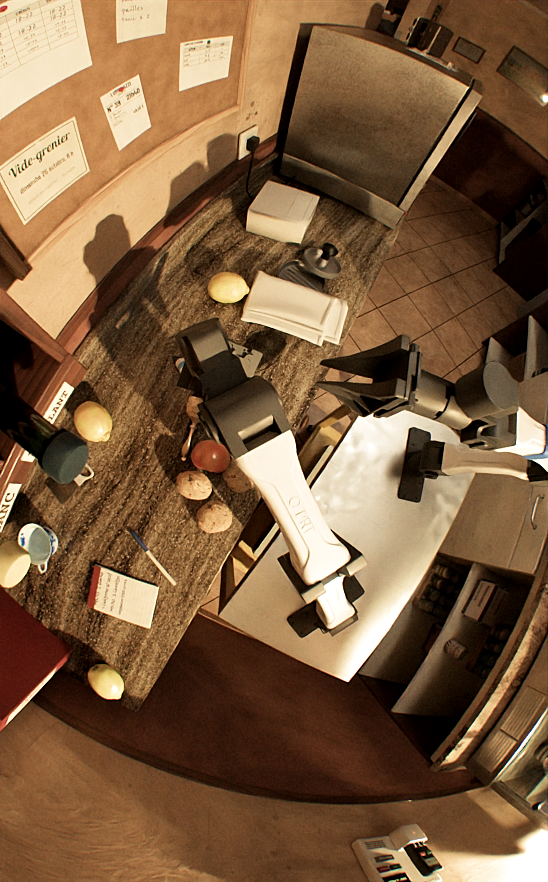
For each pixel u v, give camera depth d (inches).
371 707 37.83
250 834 8.95
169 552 23.28
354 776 18.99
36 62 3.74
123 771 11.59
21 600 19.90
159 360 26.16
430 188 90.52
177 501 24.18
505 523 40.65
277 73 17.71
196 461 22.29
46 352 8.05
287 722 27.81
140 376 25.65
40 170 9.06
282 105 23.34
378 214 31.74
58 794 6.29
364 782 17.97
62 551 21.73
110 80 7.73
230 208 30.14
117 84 8.29
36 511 21.96
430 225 84.22
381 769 20.71
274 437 12.52
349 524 28.76
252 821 10.52
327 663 25.64
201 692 27.85
